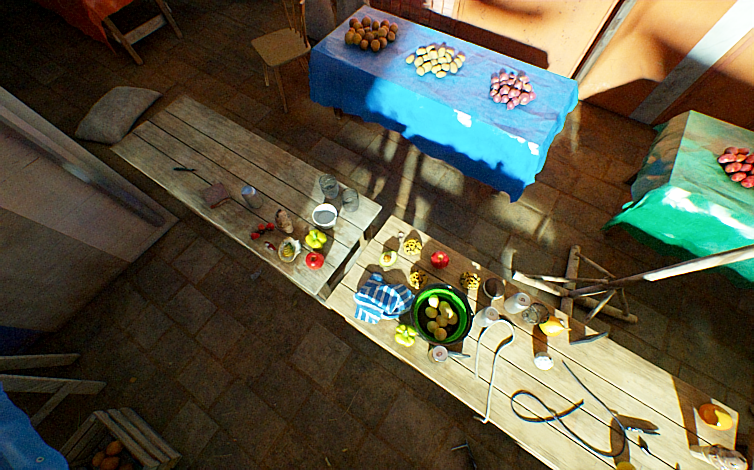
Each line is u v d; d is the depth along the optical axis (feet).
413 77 6.683
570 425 3.477
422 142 7.357
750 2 6.078
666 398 3.581
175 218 7.540
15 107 4.311
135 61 10.420
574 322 3.993
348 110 7.888
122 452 5.450
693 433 3.439
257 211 4.747
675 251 6.092
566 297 6.375
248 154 5.281
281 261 4.359
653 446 3.374
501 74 6.446
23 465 3.423
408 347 3.893
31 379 4.827
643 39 7.397
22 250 5.227
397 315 3.987
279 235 4.549
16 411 3.878
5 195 4.690
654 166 5.862
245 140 5.430
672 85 7.789
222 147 5.362
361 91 7.243
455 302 4.006
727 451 2.974
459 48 7.113
